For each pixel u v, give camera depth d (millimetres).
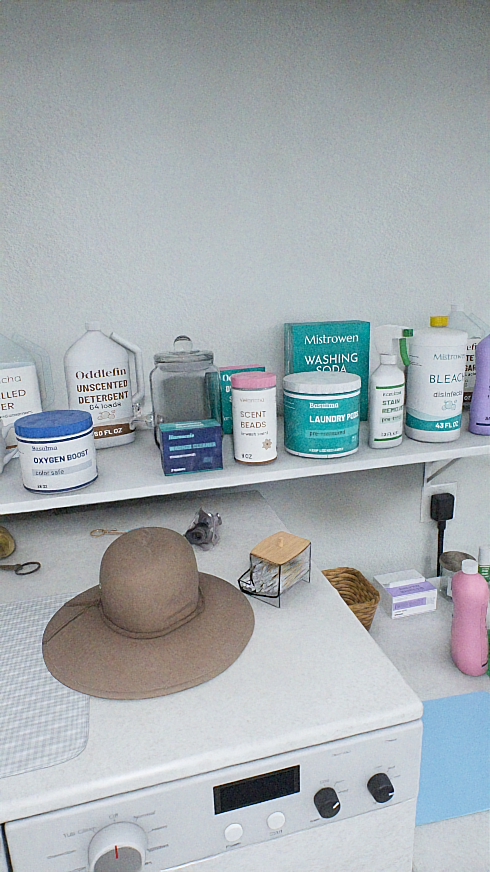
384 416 1105
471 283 1466
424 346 1109
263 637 767
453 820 843
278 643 753
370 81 1266
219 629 757
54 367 1250
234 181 1246
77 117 1136
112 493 948
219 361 1345
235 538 1063
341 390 1039
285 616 813
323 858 667
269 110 1227
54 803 544
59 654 725
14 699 664
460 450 1111
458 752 957
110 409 1176
